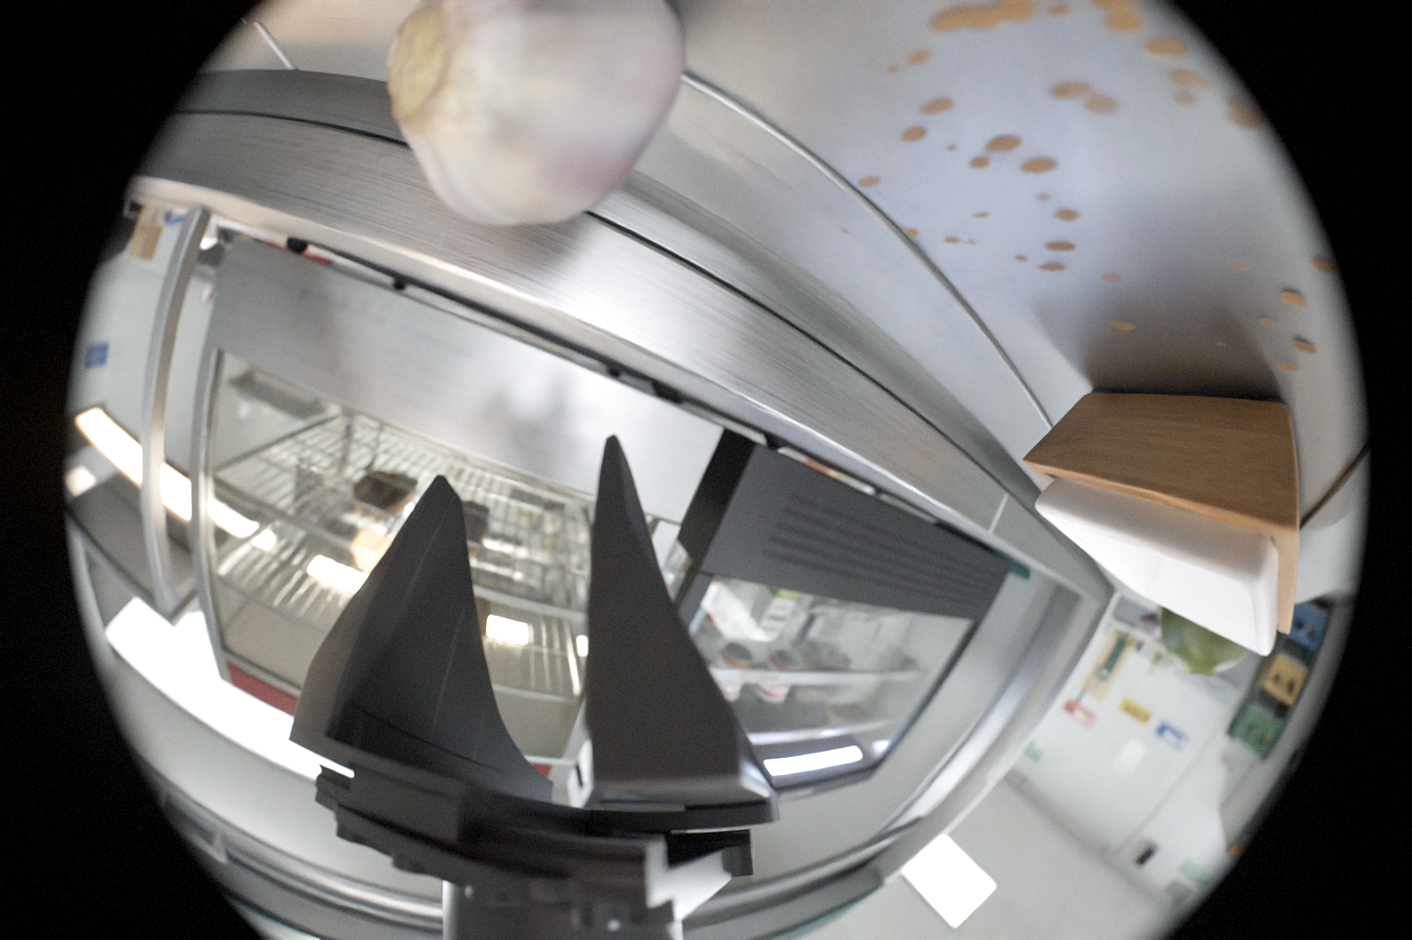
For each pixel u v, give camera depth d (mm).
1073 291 69
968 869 1370
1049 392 125
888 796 1038
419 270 149
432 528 95
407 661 75
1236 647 67
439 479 102
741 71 56
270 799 476
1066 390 114
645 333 148
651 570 67
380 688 63
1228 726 837
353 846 592
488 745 93
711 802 71
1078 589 513
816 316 185
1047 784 2095
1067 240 56
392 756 59
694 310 153
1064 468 93
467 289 166
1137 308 56
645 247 139
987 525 283
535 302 130
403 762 62
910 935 922
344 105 73
